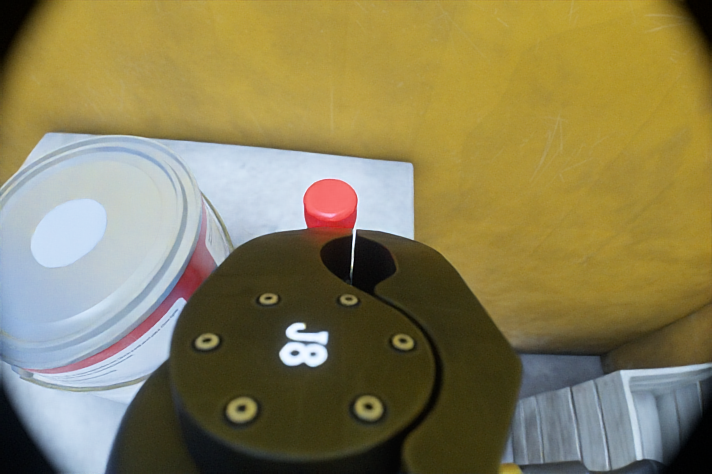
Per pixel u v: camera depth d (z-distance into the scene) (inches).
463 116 14.83
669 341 34.03
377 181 16.15
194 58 13.36
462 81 13.43
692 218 18.97
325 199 6.88
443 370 2.08
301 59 13.20
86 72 13.97
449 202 19.84
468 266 26.06
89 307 5.86
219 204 14.79
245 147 16.85
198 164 16.02
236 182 15.55
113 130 16.94
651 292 27.82
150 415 2.02
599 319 33.68
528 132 15.20
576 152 15.85
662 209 18.60
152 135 17.12
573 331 37.10
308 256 3.61
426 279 3.29
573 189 18.01
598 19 10.71
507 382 1.98
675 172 16.08
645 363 37.04
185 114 15.85
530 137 15.42
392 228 14.68
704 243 21.04
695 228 19.76
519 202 19.32
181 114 15.87
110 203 7.19
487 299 30.99
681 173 16.07
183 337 2.14
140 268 6.41
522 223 20.96
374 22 11.79
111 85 14.57
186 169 7.79
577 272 25.63
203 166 15.97
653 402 31.64
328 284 3.03
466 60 12.67
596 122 14.29
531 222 20.80
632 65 11.87
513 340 40.85
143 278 6.32
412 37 12.13
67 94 15.01
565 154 16.03
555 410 31.47
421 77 13.46
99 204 7.14
